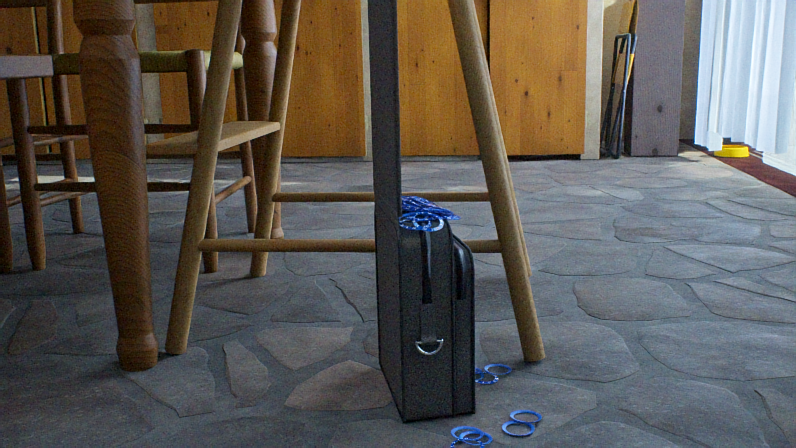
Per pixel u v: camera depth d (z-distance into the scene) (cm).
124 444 92.6
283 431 94.5
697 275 154.3
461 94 318.5
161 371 113.6
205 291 152.3
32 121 340.4
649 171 285.6
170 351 118.9
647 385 104.7
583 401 100.5
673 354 115.0
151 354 114.2
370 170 306.3
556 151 317.9
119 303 111.7
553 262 166.5
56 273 167.9
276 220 181.9
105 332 130.6
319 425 96.1
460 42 108.5
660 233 189.5
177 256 179.9
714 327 125.5
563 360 113.9
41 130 163.9
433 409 95.8
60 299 150.0
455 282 93.6
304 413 99.4
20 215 233.2
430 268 92.2
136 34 329.7
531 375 109.3
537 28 308.4
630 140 325.4
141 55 157.8
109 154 106.2
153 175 307.6
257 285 155.3
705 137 316.9
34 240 168.6
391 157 91.7
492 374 108.8
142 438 93.9
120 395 105.8
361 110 324.7
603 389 104.2
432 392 95.3
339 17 318.0
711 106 299.4
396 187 90.0
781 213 209.1
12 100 162.4
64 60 159.7
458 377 96.1
